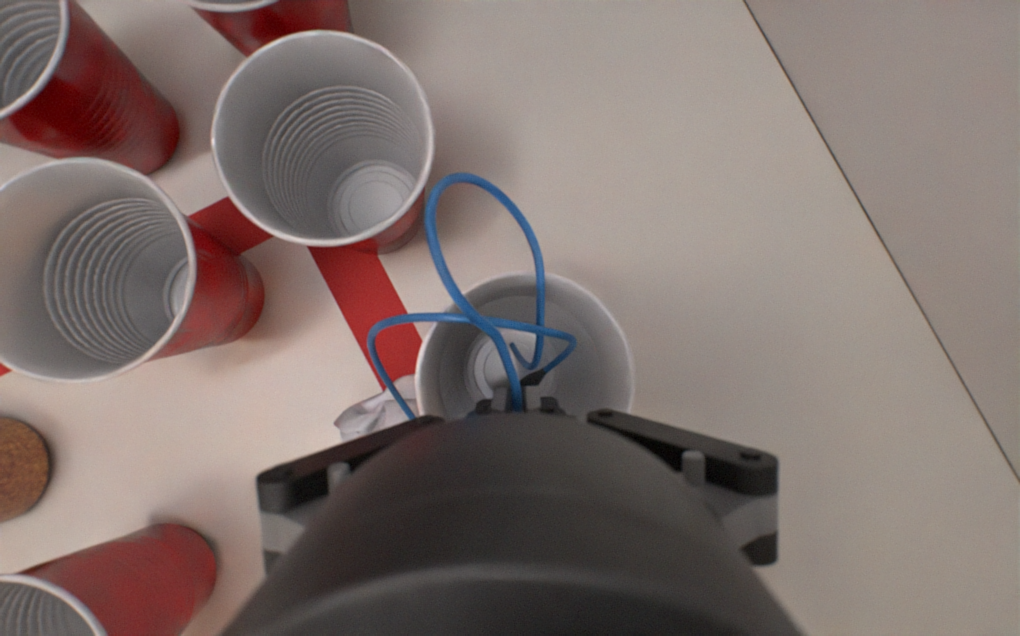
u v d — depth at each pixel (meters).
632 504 0.055
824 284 0.357
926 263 0.338
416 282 0.343
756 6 0.359
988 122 0.263
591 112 0.356
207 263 0.243
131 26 0.342
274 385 0.334
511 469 0.058
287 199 0.278
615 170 0.354
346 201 0.339
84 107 0.252
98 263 0.277
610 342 0.238
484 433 0.071
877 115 0.317
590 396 0.270
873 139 0.328
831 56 0.326
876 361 0.356
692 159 0.358
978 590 0.351
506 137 0.351
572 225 0.350
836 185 0.362
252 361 0.334
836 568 0.346
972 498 0.354
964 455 0.356
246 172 0.241
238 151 0.236
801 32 0.337
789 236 0.358
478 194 0.348
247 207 0.223
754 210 0.358
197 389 0.331
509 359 0.195
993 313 0.313
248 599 0.054
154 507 0.326
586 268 0.349
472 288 0.225
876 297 0.359
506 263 0.346
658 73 0.360
